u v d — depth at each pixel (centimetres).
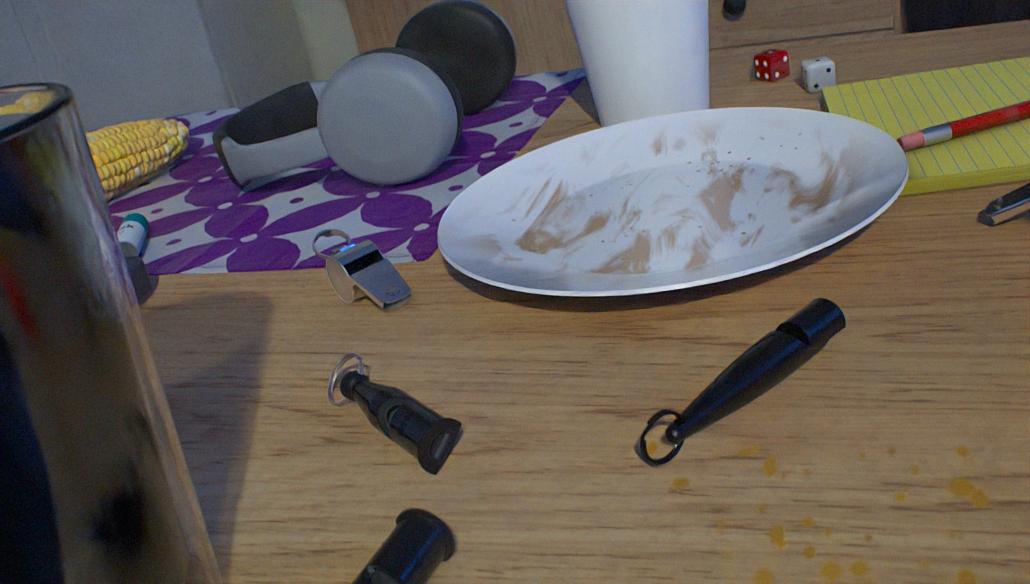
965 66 55.4
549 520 29.3
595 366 36.5
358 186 60.4
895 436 29.6
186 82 210.9
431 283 45.9
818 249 37.3
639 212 47.0
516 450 32.8
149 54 210.7
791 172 47.5
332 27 231.8
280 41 225.6
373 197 58.1
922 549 25.4
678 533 27.7
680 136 53.3
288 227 56.4
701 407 30.8
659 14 55.2
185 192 66.7
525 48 173.4
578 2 56.3
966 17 182.7
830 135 48.5
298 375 40.5
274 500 33.0
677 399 33.6
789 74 62.9
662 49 56.1
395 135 55.9
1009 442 28.3
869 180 43.0
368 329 43.0
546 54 172.7
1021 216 40.2
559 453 32.2
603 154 53.4
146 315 49.4
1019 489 26.6
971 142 45.8
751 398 31.7
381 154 56.7
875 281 37.9
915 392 31.3
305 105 71.1
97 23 211.5
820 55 65.7
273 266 51.5
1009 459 27.7
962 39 62.6
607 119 59.7
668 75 56.9
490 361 38.4
